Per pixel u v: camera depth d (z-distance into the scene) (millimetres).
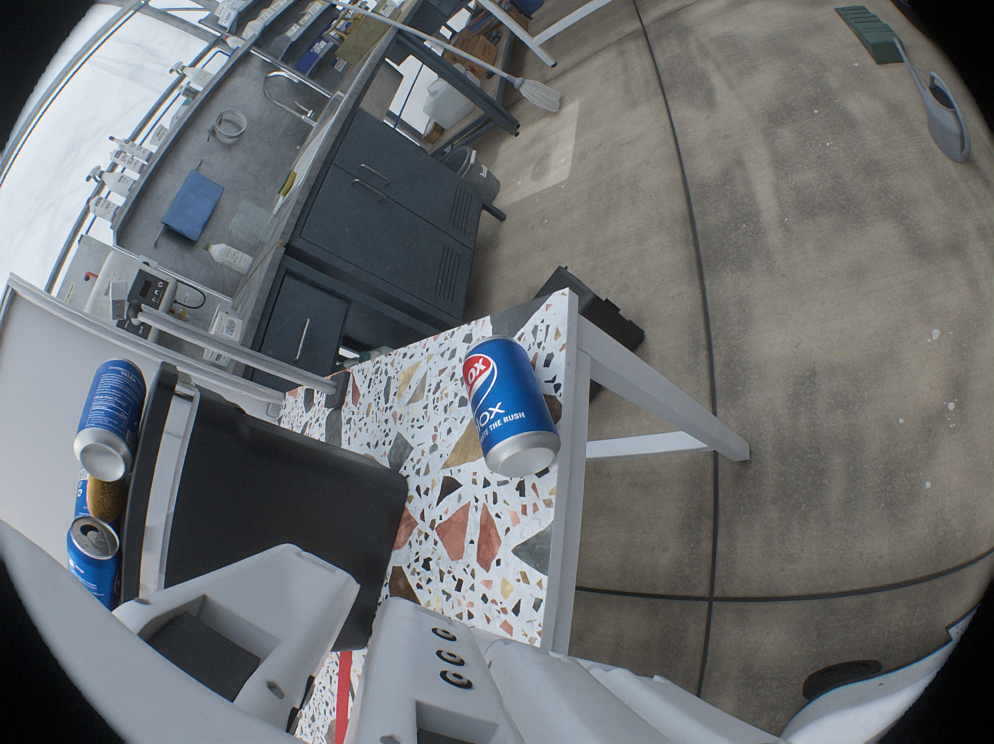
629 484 1134
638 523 1072
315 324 1221
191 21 1708
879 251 810
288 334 1152
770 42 1211
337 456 449
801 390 887
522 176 2044
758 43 1254
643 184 1470
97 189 1286
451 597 396
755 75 1234
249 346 1039
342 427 685
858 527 680
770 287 1023
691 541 953
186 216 1393
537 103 1991
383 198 1448
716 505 952
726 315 1097
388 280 1436
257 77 1728
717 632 810
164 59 1603
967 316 587
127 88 1443
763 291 1035
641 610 965
